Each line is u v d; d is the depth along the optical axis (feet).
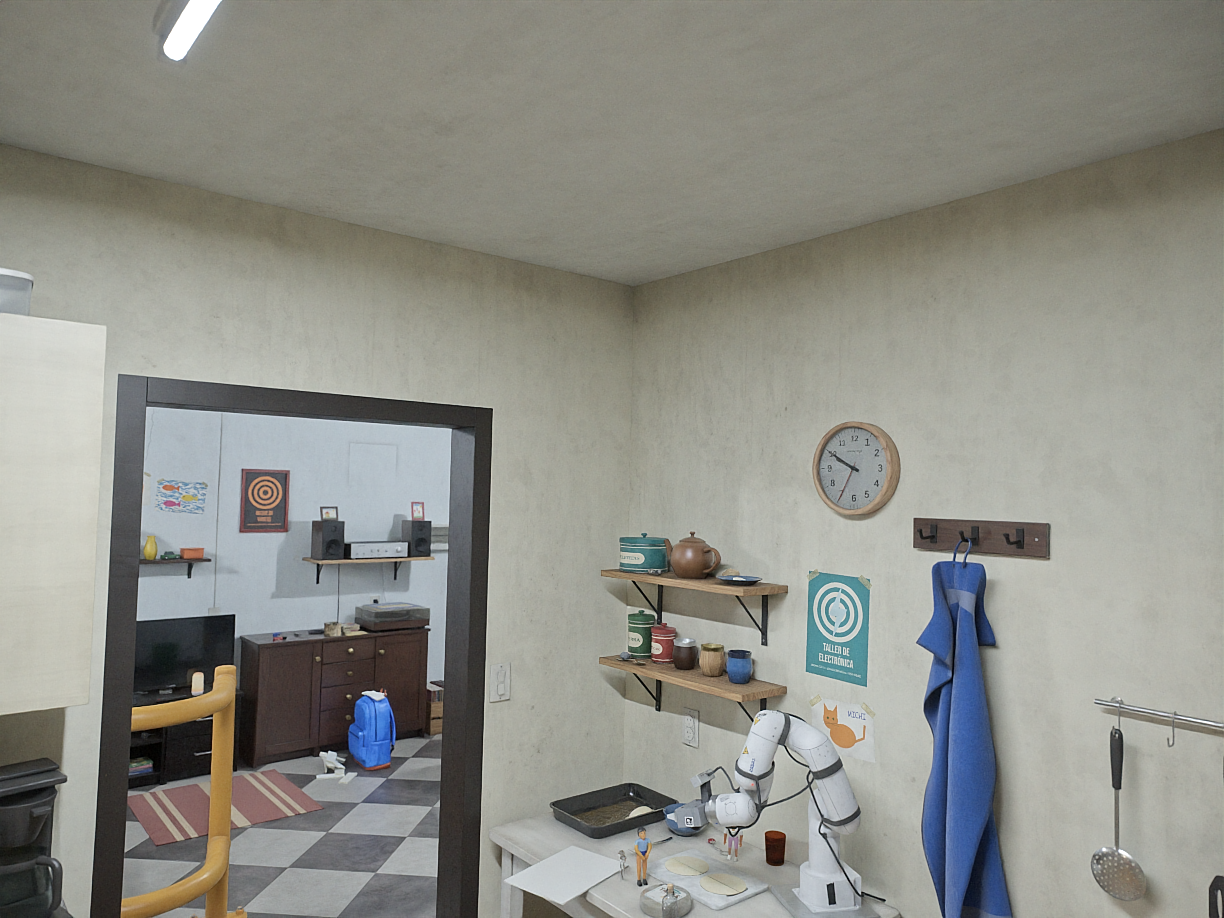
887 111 5.684
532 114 5.836
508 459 9.397
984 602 6.984
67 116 6.089
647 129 6.032
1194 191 5.973
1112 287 6.344
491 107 5.745
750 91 5.439
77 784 6.855
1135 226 6.246
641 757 10.110
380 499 21.616
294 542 20.263
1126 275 6.276
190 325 7.411
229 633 18.572
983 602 6.863
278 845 14.508
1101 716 6.284
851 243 8.123
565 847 8.537
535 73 5.268
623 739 10.360
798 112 5.721
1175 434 5.993
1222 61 5.003
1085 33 4.719
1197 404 5.901
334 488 20.882
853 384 8.038
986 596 6.973
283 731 18.760
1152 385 6.115
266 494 19.854
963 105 5.583
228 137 6.362
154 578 18.413
